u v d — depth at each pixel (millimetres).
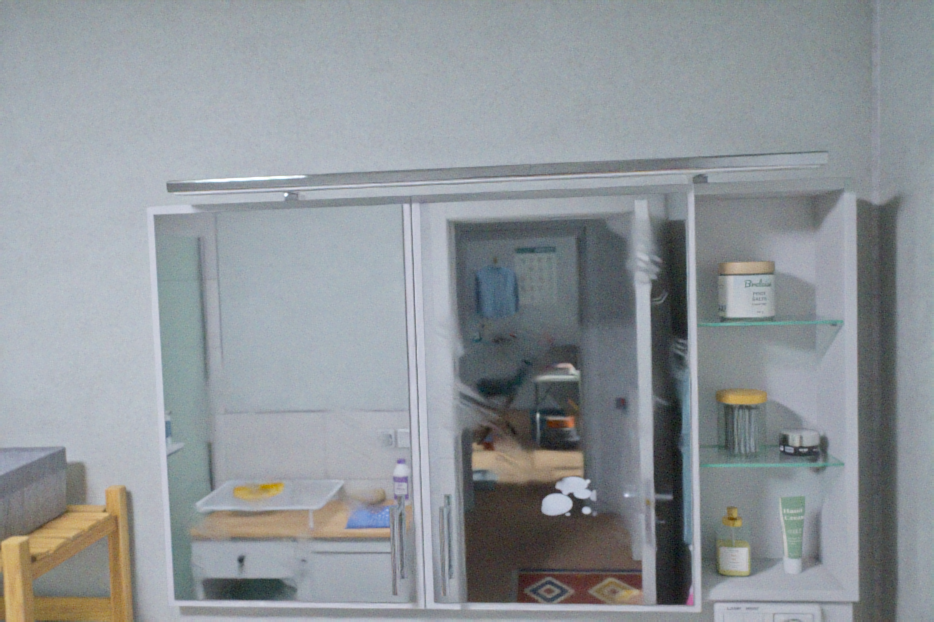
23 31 1405
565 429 1183
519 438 1191
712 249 1291
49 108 1409
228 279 1222
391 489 1215
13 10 1405
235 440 1236
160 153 1393
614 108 1310
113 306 1418
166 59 1382
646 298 1160
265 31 1362
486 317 1185
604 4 1302
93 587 1453
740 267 1193
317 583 1236
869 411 1297
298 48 1357
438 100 1338
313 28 1353
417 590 1224
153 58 1384
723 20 1285
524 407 1187
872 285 1286
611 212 1158
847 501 1168
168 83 1384
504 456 1194
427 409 1202
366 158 1356
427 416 1203
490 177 1120
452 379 1196
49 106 1408
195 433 1242
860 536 1309
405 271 1198
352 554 1227
